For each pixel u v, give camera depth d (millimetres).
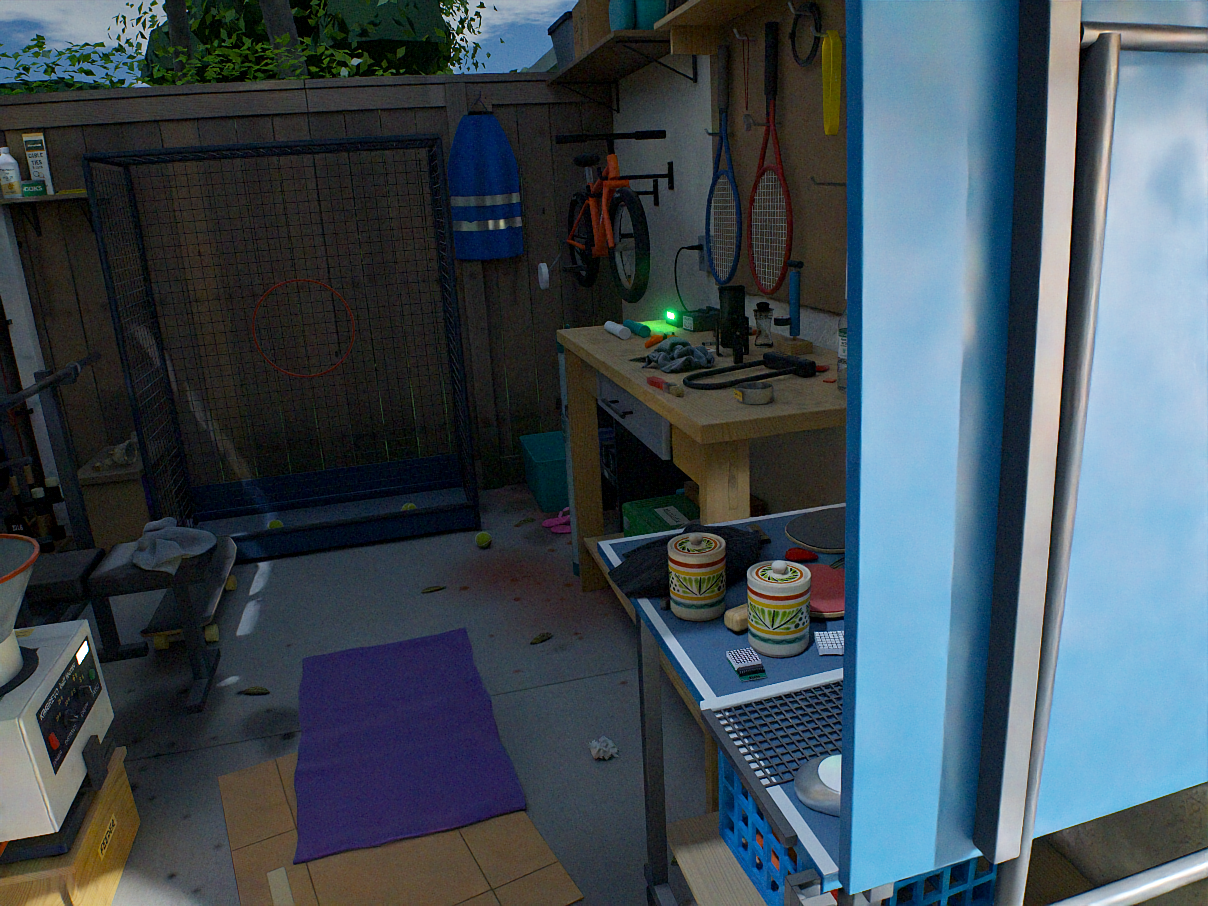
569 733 2128
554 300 3869
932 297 529
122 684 2446
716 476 1558
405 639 2639
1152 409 600
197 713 2286
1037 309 521
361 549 3362
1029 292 524
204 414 3594
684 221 3025
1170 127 548
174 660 2572
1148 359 588
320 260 3555
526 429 3998
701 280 2939
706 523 1582
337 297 3615
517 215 3648
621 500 3090
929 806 632
